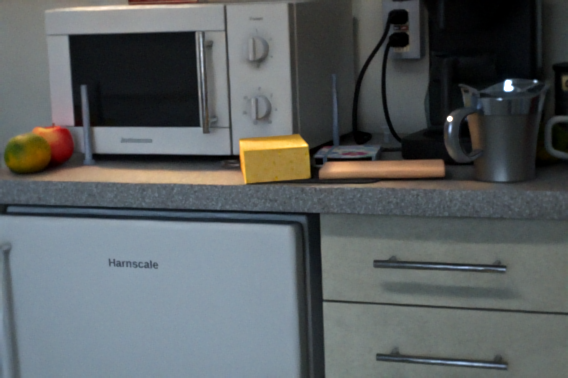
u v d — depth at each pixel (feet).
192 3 7.208
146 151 7.012
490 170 5.876
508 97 5.766
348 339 6.184
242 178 6.300
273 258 6.151
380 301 6.090
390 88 7.863
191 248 6.301
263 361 6.269
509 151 5.824
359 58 7.900
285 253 6.123
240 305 6.260
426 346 6.046
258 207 6.088
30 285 6.681
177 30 6.817
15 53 8.778
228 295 6.274
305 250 6.313
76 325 6.622
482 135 5.856
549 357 5.841
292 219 6.307
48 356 6.719
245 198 6.105
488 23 6.509
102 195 6.384
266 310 6.213
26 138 6.730
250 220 6.275
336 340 6.208
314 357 6.439
